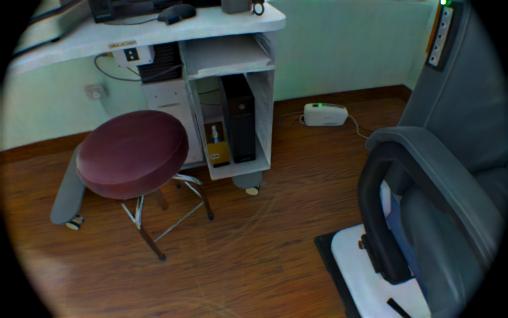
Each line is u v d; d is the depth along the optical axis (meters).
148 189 0.648
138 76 1.245
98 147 0.677
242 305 0.817
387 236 0.546
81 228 1.030
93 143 0.691
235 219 1.076
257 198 1.158
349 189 1.190
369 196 0.591
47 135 1.320
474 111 0.437
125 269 0.903
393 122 1.599
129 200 1.152
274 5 1.164
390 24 1.386
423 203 0.493
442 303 0.387
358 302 0.756
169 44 0.779
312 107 1.481
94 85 1.185
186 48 0.835
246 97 0.831
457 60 0.369
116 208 1.117
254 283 0.874
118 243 0.985
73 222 0.980
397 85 1.758
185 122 1.011
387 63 1.602
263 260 0.939
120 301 0.811
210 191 1.192
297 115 1.664
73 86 1.173
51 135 1.329
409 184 0.551
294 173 1.273
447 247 0.422
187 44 0.867
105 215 1.086
